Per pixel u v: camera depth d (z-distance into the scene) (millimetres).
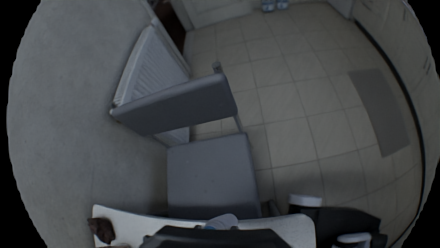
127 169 583
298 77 1191
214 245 81
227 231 102
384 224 514
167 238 82
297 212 649
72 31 342
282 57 1323
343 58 1147
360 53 1116
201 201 536
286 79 1214
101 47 506
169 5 2774
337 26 1332
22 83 144
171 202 561
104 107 518
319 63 1194
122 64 640
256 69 1337
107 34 535
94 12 435
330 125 961
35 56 189
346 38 1232
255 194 502
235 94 1281
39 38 183
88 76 445
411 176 538
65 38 316
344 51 1175
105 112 521
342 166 826
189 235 89
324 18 1433
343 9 1268
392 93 861
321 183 829
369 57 1070
